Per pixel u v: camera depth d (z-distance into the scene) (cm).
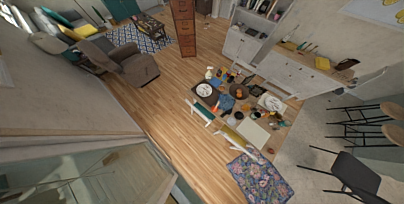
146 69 188.5
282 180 150.9
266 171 155.6
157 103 204.6
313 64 152.3
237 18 200.6
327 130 186.3
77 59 174.0
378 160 142.1
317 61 151.2
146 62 182.1
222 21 350.2
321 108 206.4
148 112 195.6
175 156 162.8
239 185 147.4
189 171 154.2
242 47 214.6
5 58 86.2
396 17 102.3
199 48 283.6
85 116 102.3
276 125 116.0
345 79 140.2
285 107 125.9
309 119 195.3
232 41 220.5
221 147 170.1
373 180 116.2
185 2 155.7
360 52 133.3
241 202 139.3
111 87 219.8
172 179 130.5
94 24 306.5
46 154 56.7
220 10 345.7
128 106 200.5
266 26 180.9
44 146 62.1
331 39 142.0
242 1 166.3
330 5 123.2
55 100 90.2
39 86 89.4
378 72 176.6
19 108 64.0
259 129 113.0
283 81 198.4
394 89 178.2
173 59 262.1
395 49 115.5
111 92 214.2
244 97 127.4
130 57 200.9
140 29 287.8
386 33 112.3
